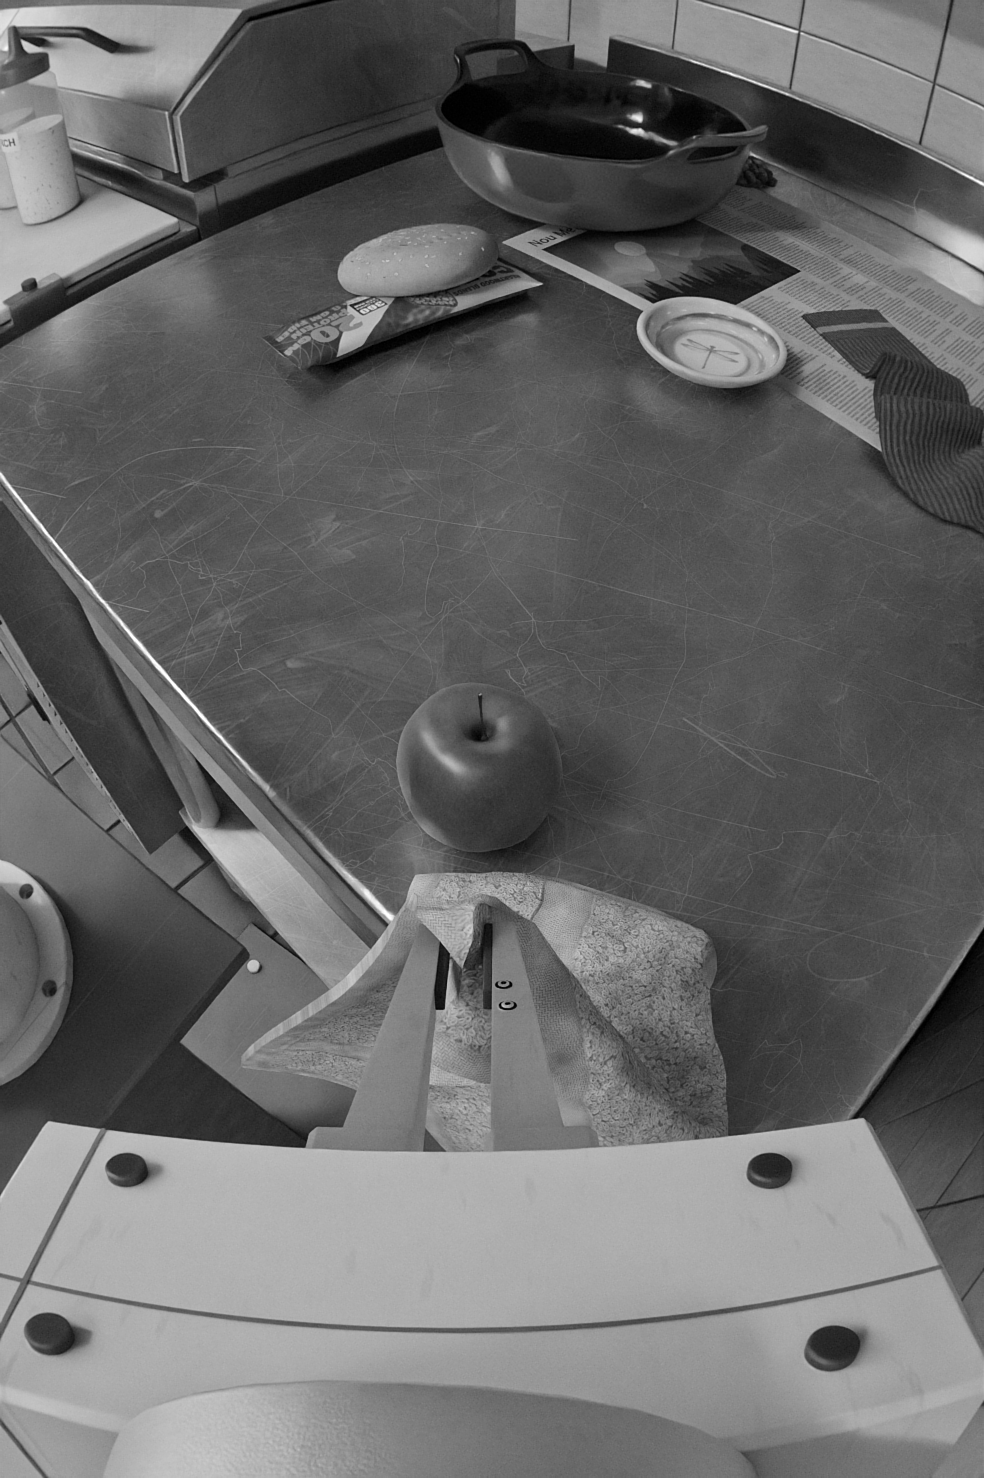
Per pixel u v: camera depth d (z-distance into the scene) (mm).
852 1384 69
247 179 664
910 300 623
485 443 499
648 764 390
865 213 716
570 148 719
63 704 910
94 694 940
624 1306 86
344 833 371
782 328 580
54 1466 69
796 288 615
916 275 650
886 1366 70
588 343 556
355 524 463
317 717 400
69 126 702
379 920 357
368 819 375
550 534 461
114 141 659
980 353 588
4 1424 67
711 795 383
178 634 424
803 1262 89
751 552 459
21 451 504
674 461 495
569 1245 96
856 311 595
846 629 433
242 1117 723
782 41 699
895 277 643
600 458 494
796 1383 71
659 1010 310
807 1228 94
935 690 415
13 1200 97
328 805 378
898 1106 885
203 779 1034
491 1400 58
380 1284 90
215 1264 91
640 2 772
